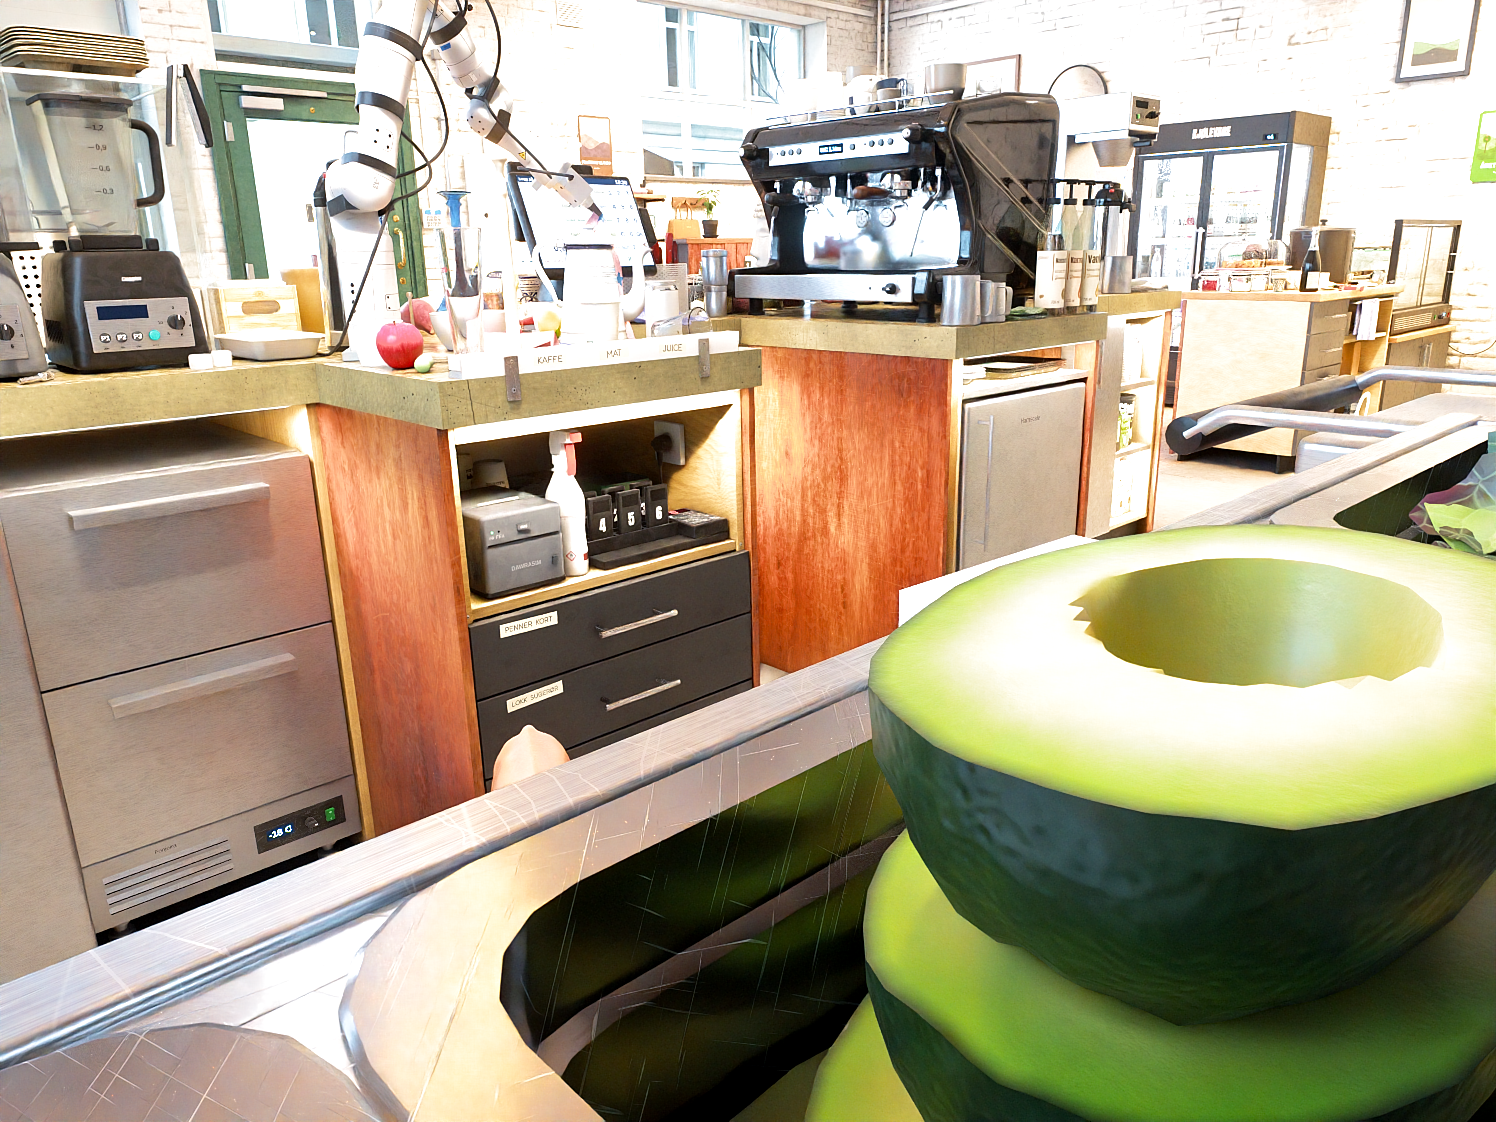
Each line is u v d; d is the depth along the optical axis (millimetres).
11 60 1967
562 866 149
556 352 1682
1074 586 135
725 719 194
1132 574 140
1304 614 143
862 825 191
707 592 2044
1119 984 94
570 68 7678
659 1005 158
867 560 2740
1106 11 8201
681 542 2023
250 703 1933
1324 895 83
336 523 1958
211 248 6294
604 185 2743
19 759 1639
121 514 1698
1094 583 136
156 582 1785
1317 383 846
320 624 1999
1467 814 84
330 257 2030
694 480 2155
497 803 166
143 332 1781
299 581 1952
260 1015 124
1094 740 93
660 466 2173
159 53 5921
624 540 1988
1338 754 90
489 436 1674
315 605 1982
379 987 125
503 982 131
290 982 129
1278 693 102
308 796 2050
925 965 110
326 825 2086
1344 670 137
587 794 168
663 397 1849
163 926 137
